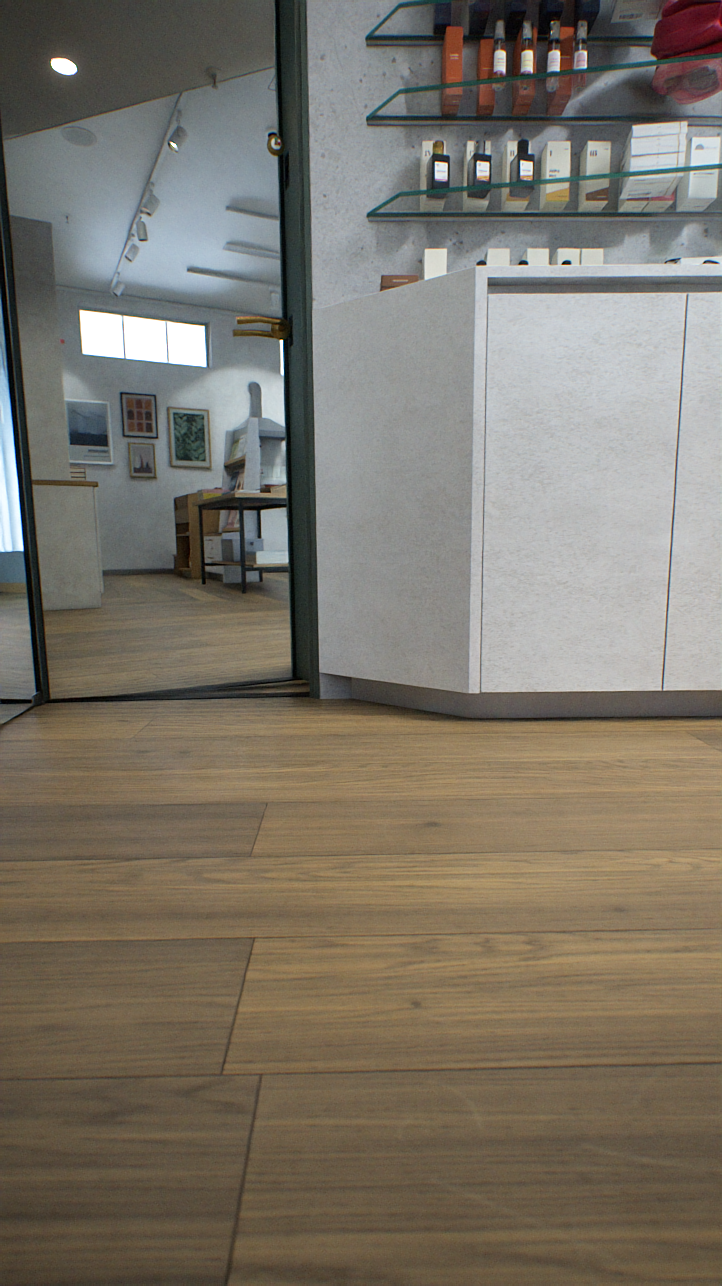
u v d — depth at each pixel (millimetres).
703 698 1556
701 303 1372
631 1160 452
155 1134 475
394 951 683
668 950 680
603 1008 598
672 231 1599
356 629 1663
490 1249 396
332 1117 488
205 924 734
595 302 1371
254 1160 454
